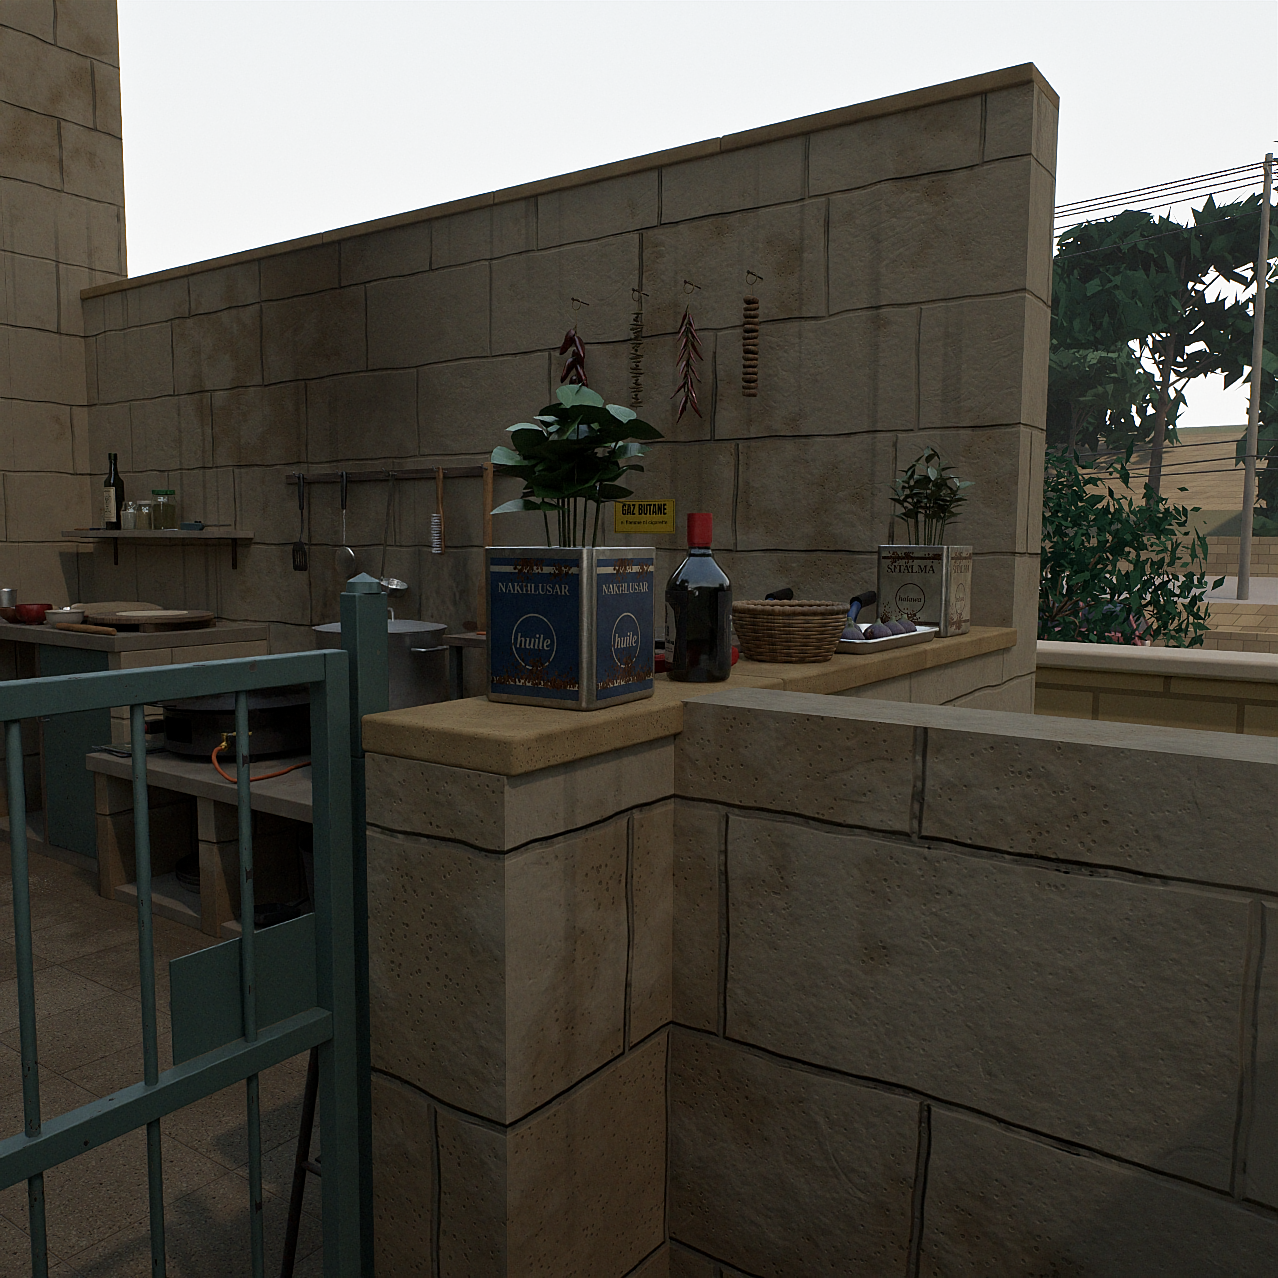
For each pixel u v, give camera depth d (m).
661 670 1.508
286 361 3.753
